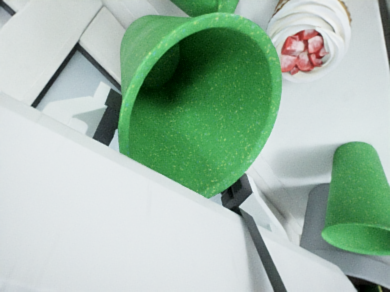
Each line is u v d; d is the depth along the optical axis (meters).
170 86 0.191
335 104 0.269
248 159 0.133
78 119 0.079
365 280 0.316
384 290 0.328
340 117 0.280
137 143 0.122
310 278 0.095
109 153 0.067
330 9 0.165
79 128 0.076
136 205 0.061
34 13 0.200
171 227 0.064
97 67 0.244
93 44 0.238
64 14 0.220
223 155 0.142
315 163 0.361
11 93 0.179
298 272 0.092
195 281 0.058
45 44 0.203
